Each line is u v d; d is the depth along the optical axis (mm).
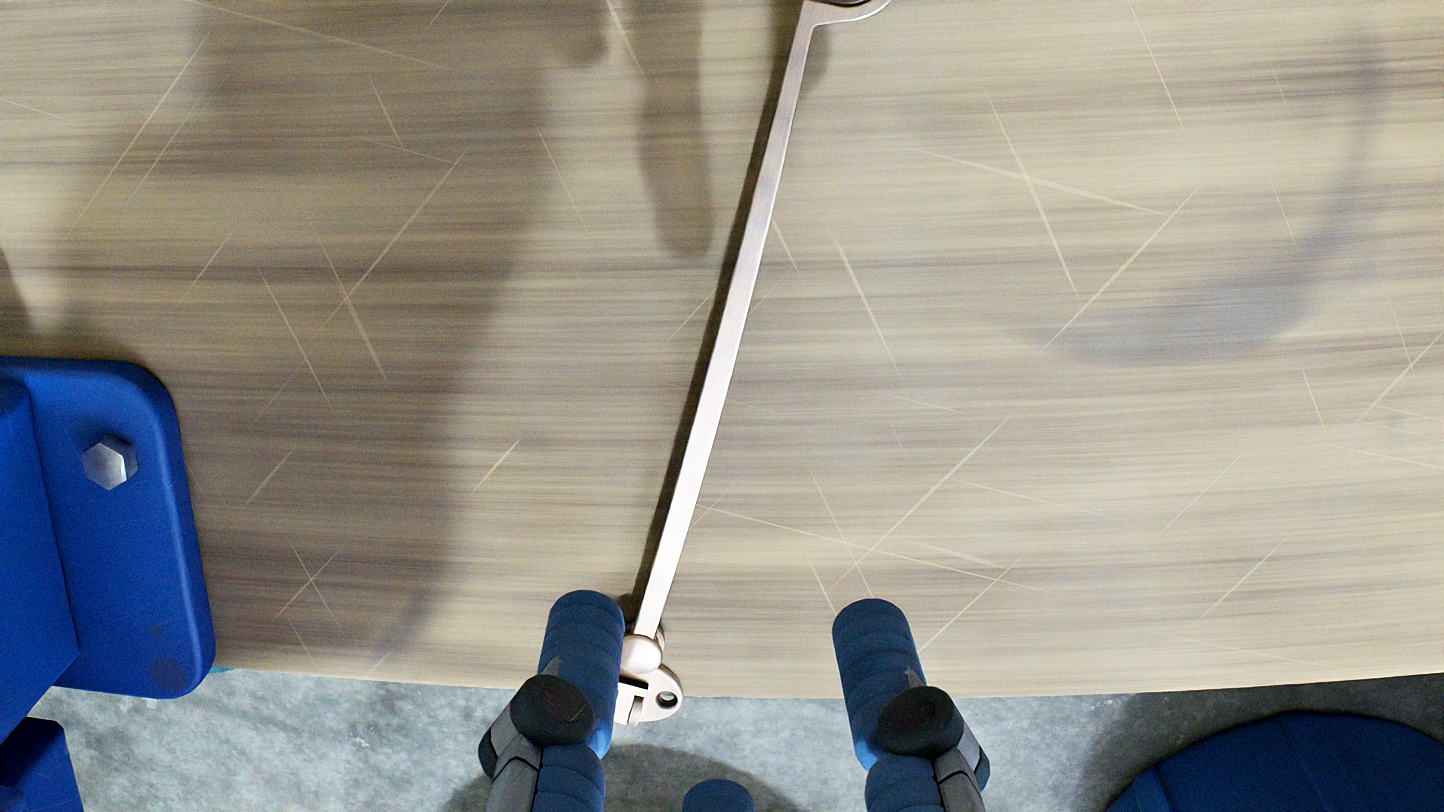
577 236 363
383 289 376
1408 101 318
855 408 356
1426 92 317
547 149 361
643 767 1359
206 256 385
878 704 205
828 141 347
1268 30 323
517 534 380
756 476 364
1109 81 332
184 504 391
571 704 203
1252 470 338
